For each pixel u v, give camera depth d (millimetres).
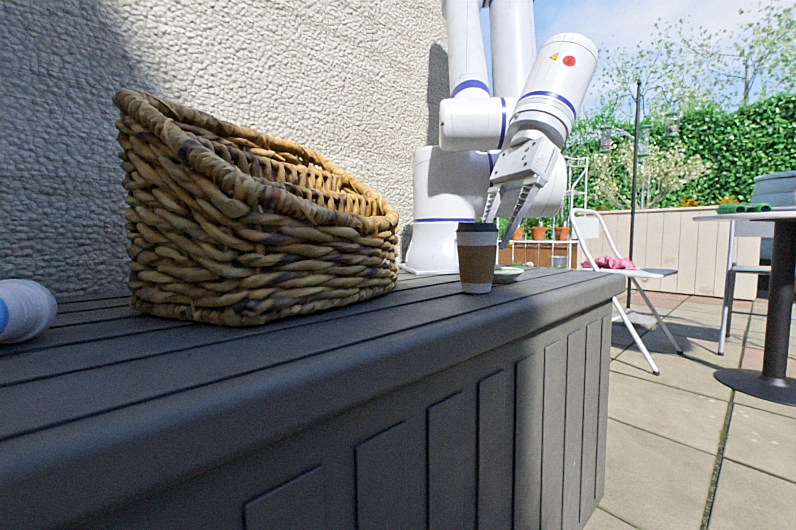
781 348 1379
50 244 539
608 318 756
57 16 530
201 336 308
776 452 1006
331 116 865
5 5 494
